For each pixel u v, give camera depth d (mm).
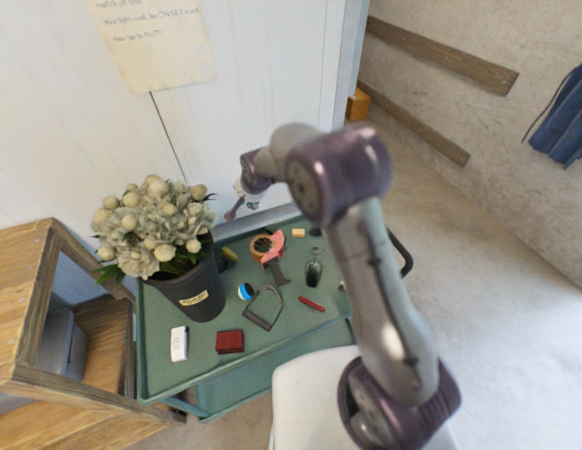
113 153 725
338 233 266
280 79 763
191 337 828
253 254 982
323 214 247
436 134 2479
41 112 603
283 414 411
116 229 496
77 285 1005
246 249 1051
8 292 614
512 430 1286
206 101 726
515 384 1414
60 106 608
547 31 1572
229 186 960
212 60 657
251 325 853
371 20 2825
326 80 822
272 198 1091
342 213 251
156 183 547
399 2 2465
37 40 522
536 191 1869
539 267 1895
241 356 792
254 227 1174
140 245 516
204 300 744
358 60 902
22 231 735
